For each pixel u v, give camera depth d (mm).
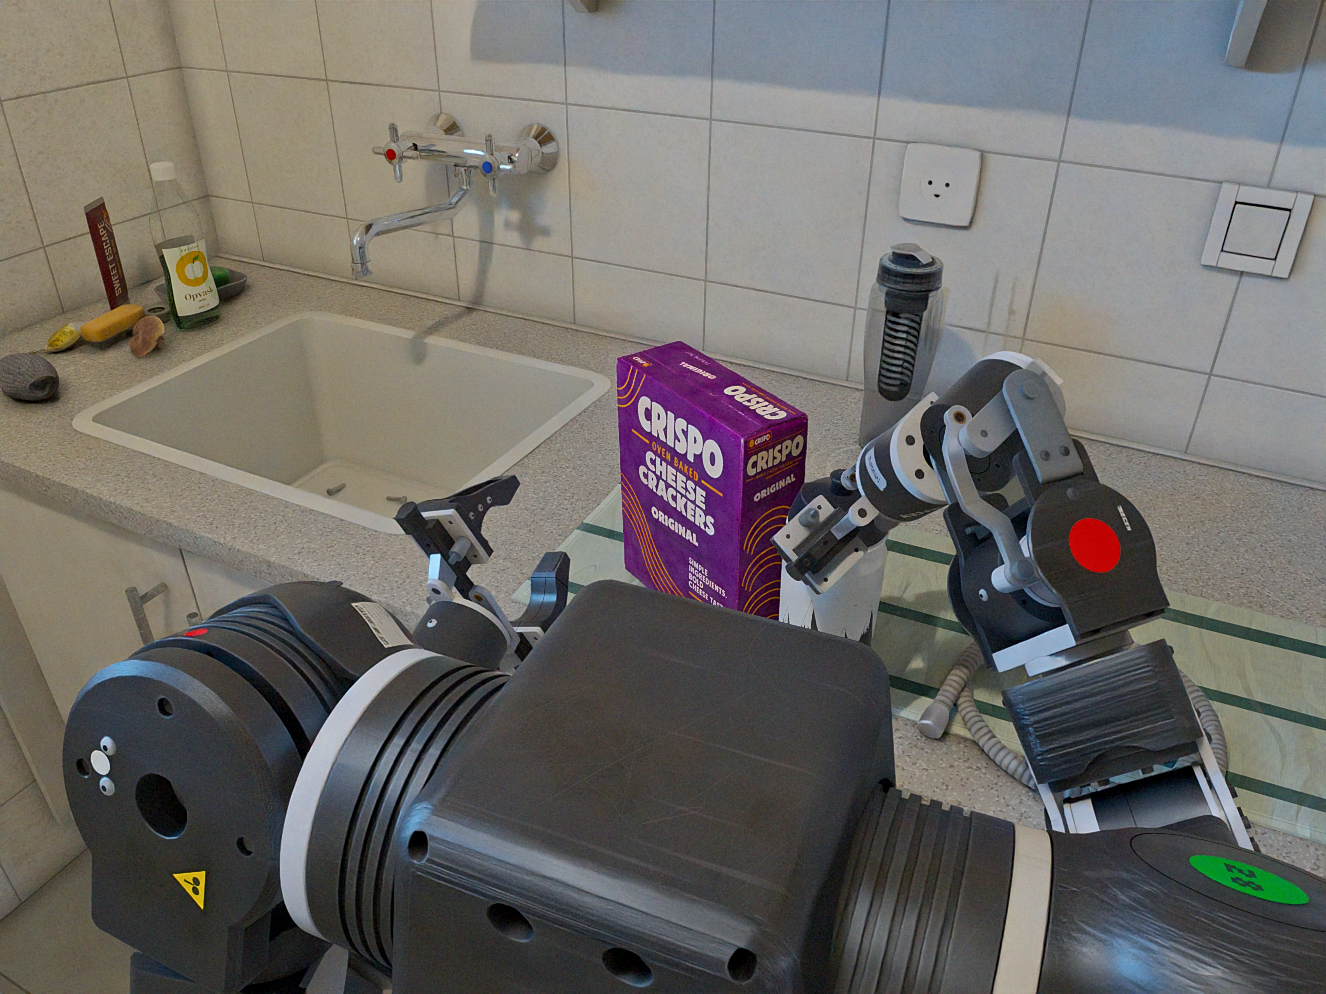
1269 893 244
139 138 1471
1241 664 800
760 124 1147
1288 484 1055
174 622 1097
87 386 1223
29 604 1255
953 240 1111
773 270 1227
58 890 1626
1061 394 505
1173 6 912
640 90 1192
